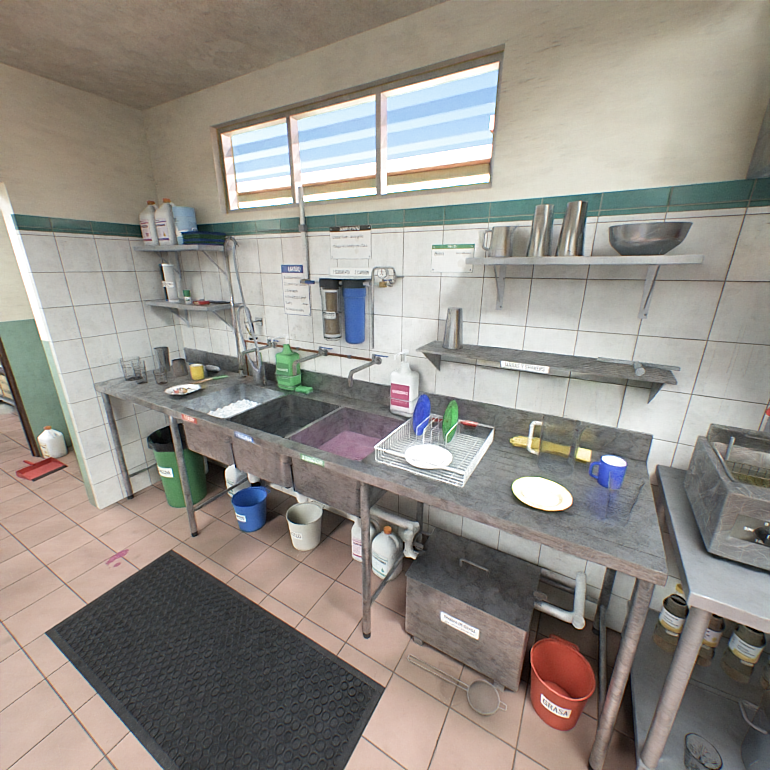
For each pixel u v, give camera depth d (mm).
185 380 2477
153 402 2086
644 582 999
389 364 1978
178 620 1784
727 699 1271
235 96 2012
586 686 1386
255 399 2403
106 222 2344
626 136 1247
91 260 2308
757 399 1260
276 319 2318
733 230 1179
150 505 2627
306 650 1642
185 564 2109
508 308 1588
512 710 1432
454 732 1365
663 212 1251
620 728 1383
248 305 2413
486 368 1710
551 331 1526
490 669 1492
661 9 1132
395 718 1406
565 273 1444
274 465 1760
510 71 1360
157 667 1581
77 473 3028
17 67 1908
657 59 1163
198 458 2590
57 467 3110
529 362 1404
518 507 1193
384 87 1649
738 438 1153
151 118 2393
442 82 1568
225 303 2427
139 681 1530
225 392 2326
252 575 2039
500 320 1618
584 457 1448
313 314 2153
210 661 1600
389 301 1873
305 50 1721
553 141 1351
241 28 1566
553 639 1488
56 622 1784
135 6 1443
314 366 2262
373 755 1303
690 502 1183
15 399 3126
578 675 1437
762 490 933
